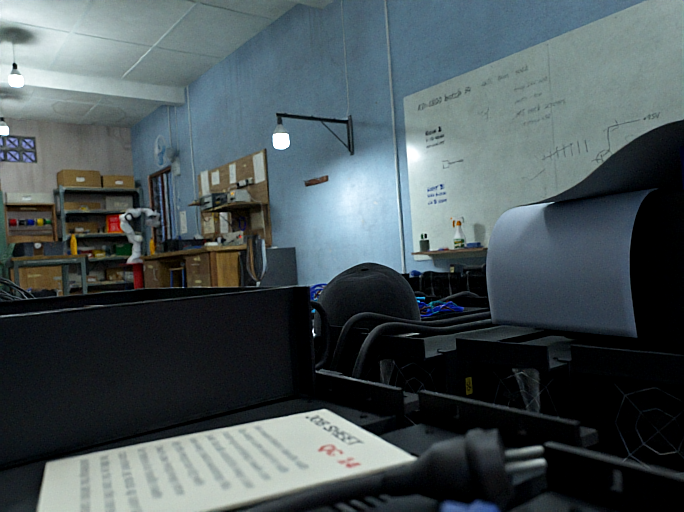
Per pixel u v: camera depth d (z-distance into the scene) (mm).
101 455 431
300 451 406
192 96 7863
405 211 4597
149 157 9383
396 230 4694
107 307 478
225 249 5998
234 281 6111
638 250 718
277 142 4626
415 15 4401
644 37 3064
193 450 426
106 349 476
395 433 449
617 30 3175
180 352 516
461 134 4085
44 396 446
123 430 482
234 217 7001
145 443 452
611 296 688
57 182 9309
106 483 373
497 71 3814
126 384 485
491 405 417
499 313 842
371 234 4953
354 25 4994
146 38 6299
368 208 4968
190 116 7956
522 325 810
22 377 438
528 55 3622
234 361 550
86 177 9206
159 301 506
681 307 680
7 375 432
